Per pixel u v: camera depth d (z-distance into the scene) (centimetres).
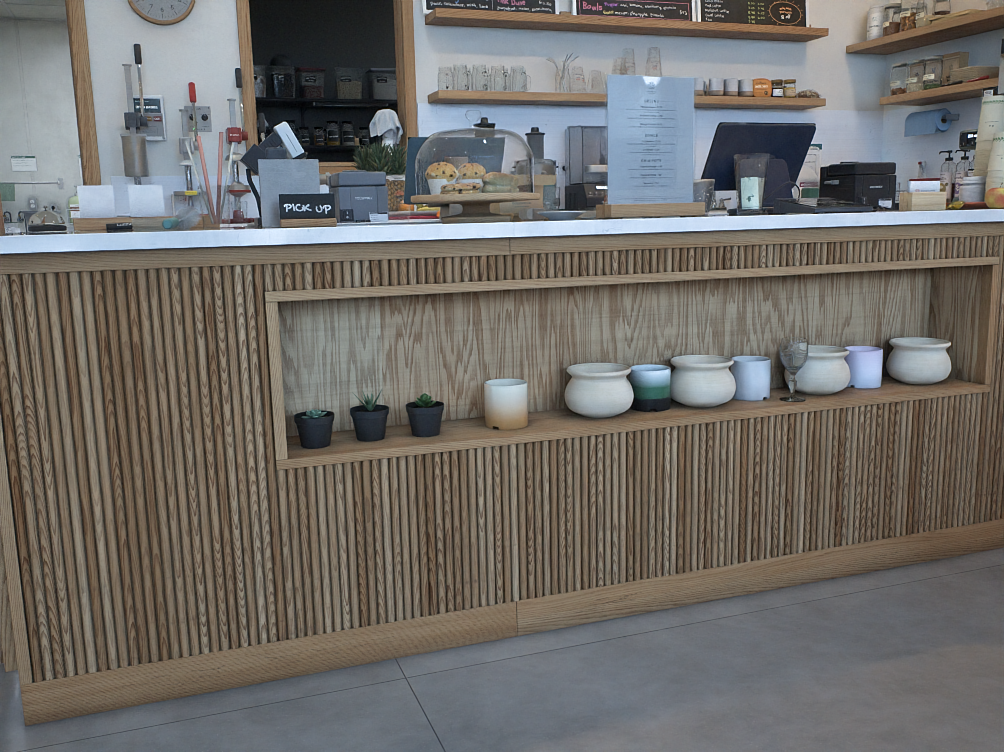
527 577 208.6
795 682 186.4
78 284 168.0
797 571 233.3
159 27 420.5
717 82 498.1
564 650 202.3
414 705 181.1
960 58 489.0
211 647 186.8
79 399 171.2
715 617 216.9
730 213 266.0
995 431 248.3
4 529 170.0
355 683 190.1
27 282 164.9
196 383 177.5
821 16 534.5
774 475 226.6
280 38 659.3
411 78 460.2
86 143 416.5
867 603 222.5
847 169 255.5
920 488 243.2
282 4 656.2
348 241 179.8
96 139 417.6
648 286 229.2
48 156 857.0
